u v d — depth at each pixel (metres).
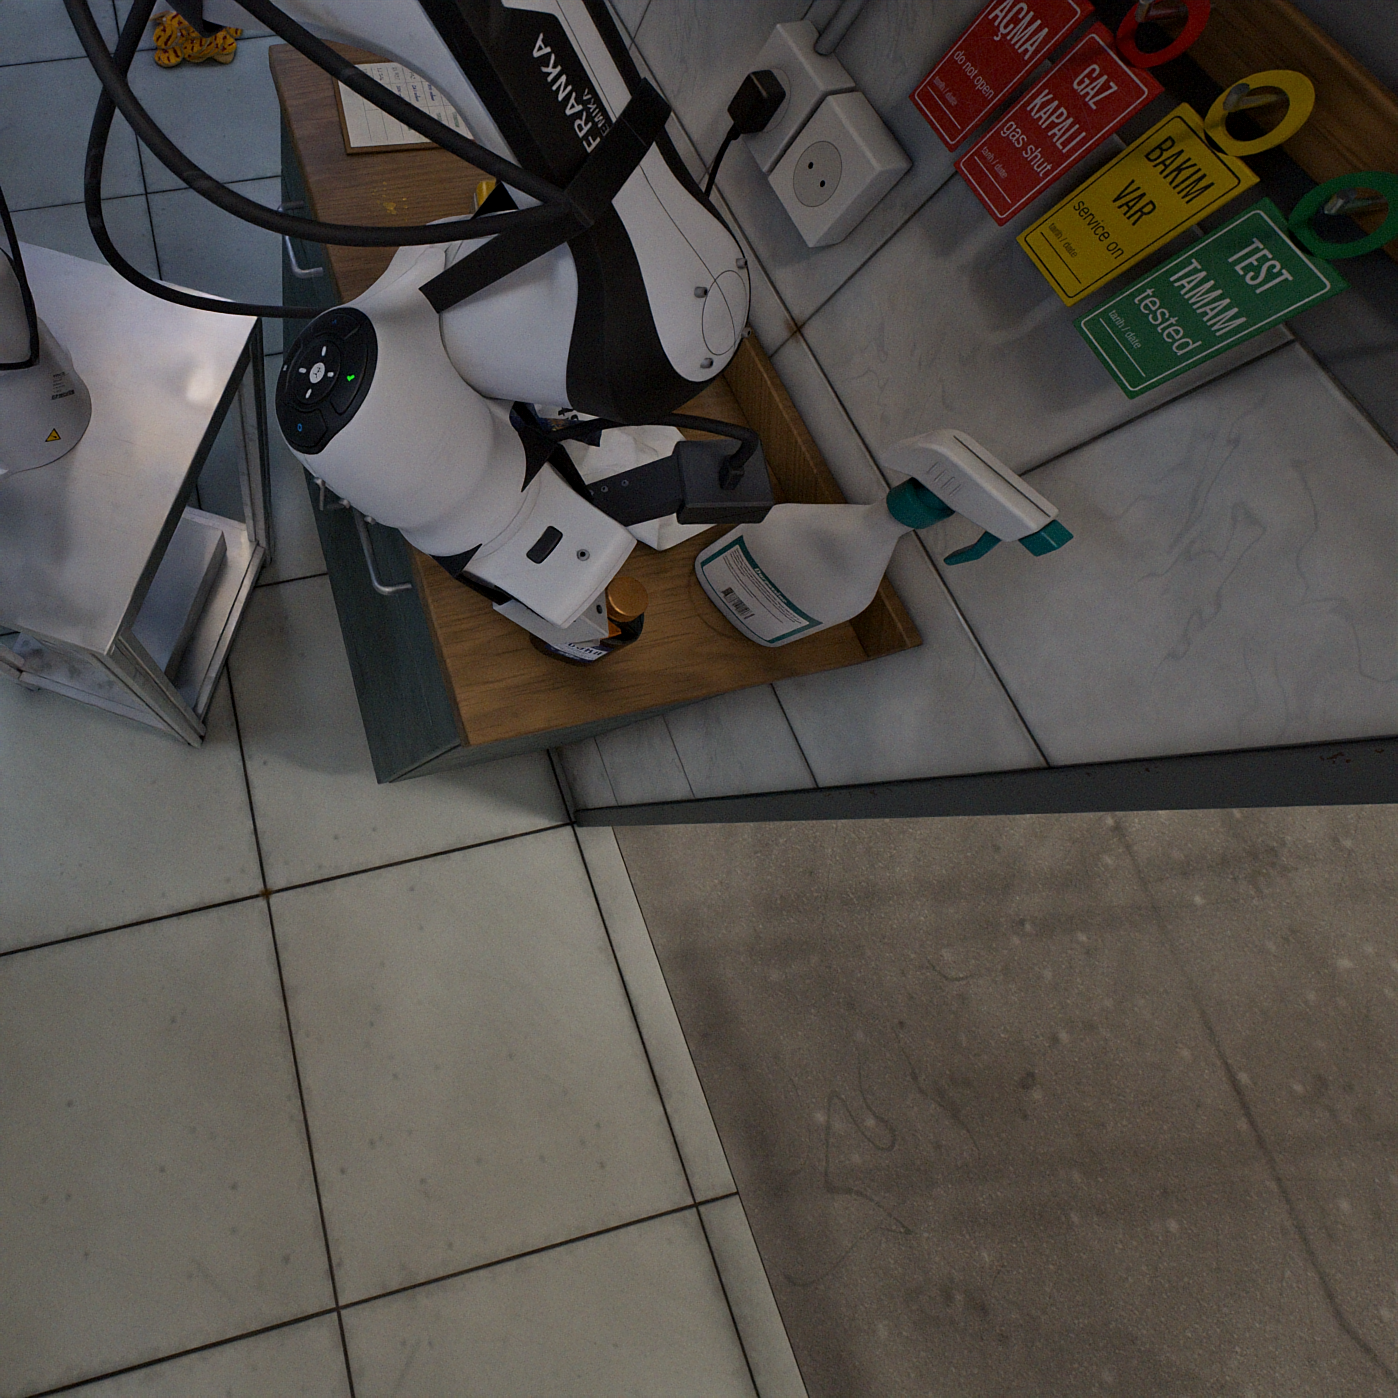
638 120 0.272
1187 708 0.464
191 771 1.477
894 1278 1.196
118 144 2.151
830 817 0.773
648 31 0.838
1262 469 0.411
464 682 0.660
